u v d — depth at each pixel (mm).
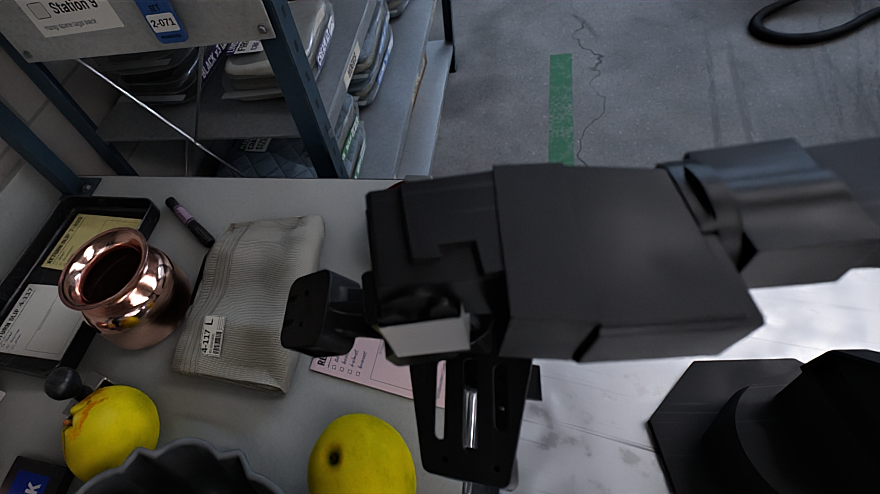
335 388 526
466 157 1836
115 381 615
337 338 282
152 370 609
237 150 1163
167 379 595
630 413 540
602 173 182
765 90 1640
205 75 910
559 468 528
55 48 748
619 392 554
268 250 629
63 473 542
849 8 1741
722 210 165
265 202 730
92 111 971
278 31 620
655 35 1929
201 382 578
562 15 2164
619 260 164
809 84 1608
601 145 1694
